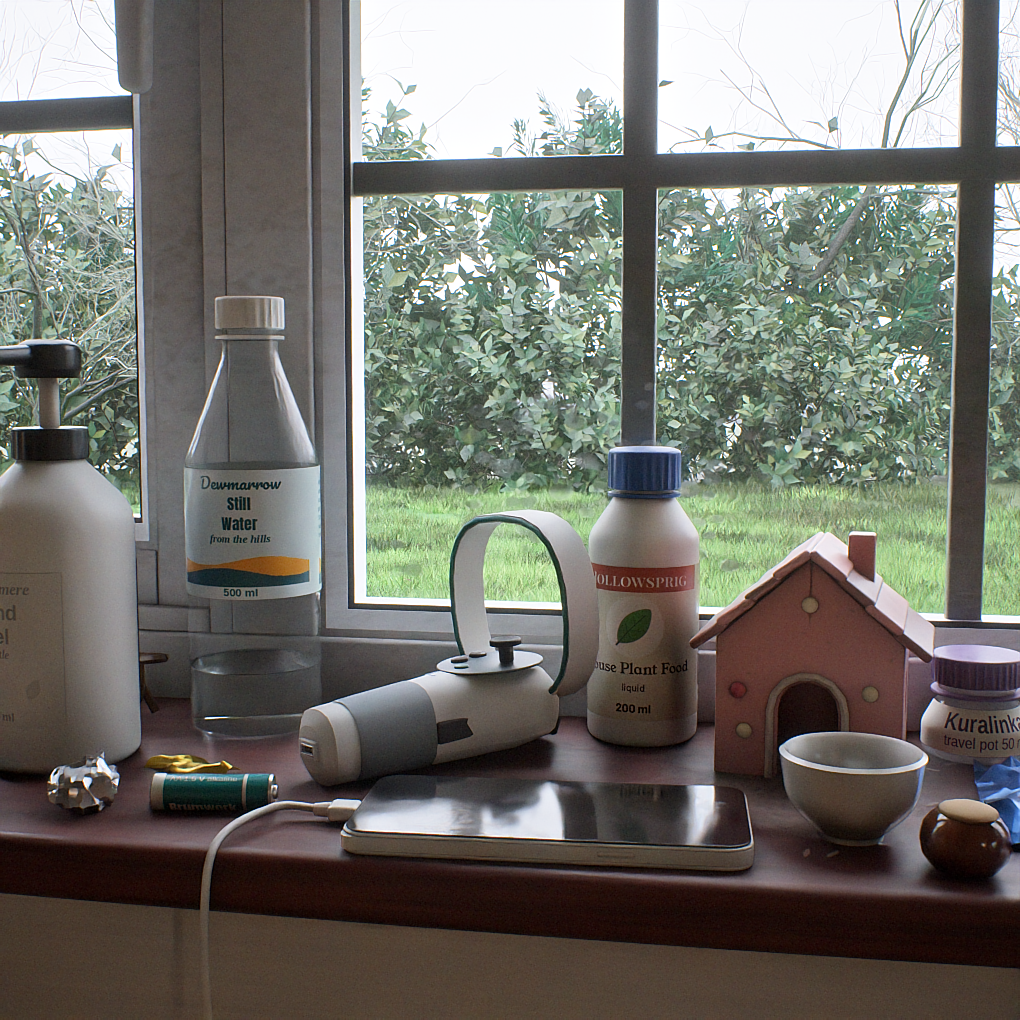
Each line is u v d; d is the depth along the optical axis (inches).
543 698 24.02
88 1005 21.19
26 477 22.81
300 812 21.02
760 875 18.35
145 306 28.36
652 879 18.29
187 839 19.75
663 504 24.62
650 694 24.46
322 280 27.27
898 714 22.12
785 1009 19.20
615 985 19.61
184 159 27.84
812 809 19.30
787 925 17.88
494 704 23.55
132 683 23.79
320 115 26.94
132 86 25.92
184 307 28.15
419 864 18.86
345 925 20.27
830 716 24.63
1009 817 19.47
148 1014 21.02
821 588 22.33
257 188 27.13
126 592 23.50
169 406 28.42
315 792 22.03
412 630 27.64
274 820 20.63
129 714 23.69
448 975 20.06
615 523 24.58
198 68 27.60
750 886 18.04
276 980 20.57
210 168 27.34
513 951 19.84
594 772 23.18
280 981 20.56
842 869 18.56
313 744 22.04
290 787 22.30
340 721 22.09
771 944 17.95
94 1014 21.19
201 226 27.91
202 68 27.17
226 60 26.98
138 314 28.77
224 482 24.49
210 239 27.49
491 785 21.27
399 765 22.73
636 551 24.24
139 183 28.22
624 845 18.65
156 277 28.19
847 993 19.02
